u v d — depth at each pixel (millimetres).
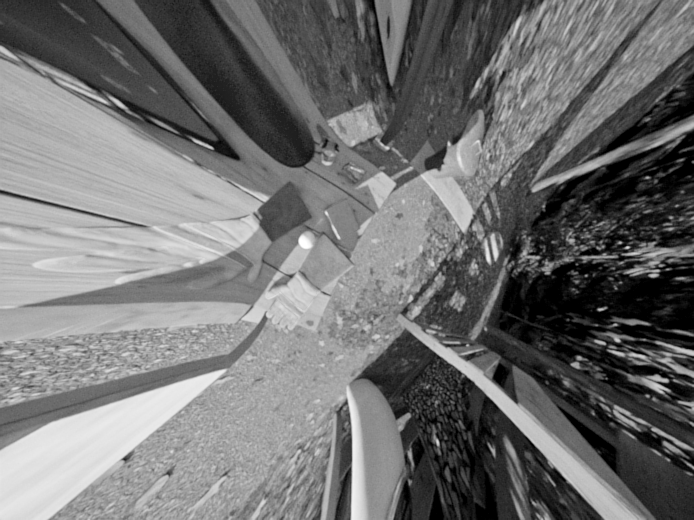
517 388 858
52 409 292
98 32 200
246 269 281
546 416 739
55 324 542
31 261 224
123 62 202
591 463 617
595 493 580
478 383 754
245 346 386
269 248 305
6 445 281
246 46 208
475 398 1990
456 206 1836
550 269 3432
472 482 1676
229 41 198
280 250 327
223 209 245
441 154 1111
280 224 292
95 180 219
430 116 1260
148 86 205
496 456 1809
